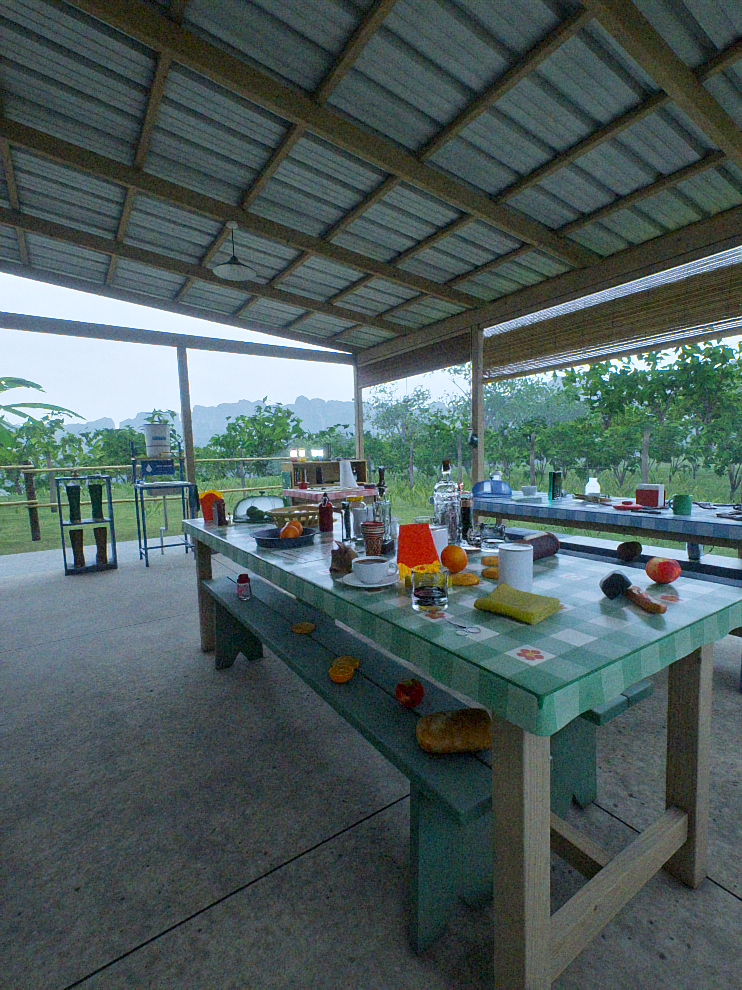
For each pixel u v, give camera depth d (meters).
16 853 1.339
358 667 1.432
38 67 2.317
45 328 4.574
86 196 3.368
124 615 3.309
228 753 1.736
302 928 1.098
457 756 1.006
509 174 2.893
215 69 2.079
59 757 1.753
